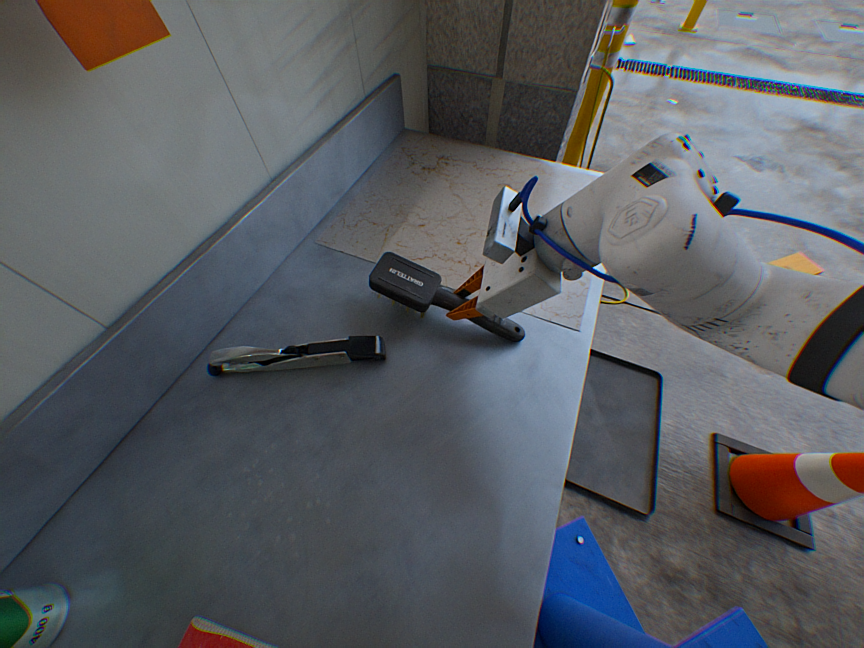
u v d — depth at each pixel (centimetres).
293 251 62.0
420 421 44.7
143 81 35.0
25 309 32.4
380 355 47.7
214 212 47.1
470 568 36.0
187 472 41.4
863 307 19.2
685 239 20.6
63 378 35.6
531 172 74.8
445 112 97.0
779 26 362.7
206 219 46.4
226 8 40.1
